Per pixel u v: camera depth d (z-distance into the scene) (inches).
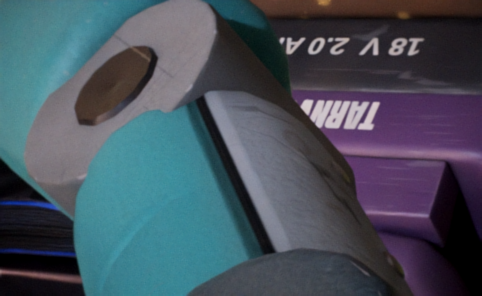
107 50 4.62
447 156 12.91
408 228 12.91
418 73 13.61
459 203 13.38
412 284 12.49
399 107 13.48
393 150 13.21
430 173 12.90
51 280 18.93
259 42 4.94
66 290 18.99
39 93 4.70
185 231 3.54
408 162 13.08
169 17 4.50
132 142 4.01
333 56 14.27
